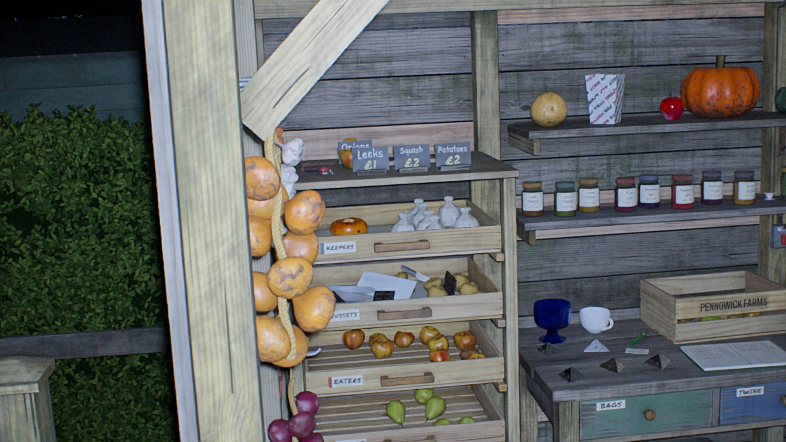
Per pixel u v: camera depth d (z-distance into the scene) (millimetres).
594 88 2899
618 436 2724
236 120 1055
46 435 1574
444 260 3062
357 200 3105
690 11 3135
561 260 3231
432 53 3051
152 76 1034
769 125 2875
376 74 3040
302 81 1132
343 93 3038
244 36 1980
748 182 3027
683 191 3005
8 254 3368
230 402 1111
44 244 3245
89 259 3317
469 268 3043
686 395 2724
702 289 3244
